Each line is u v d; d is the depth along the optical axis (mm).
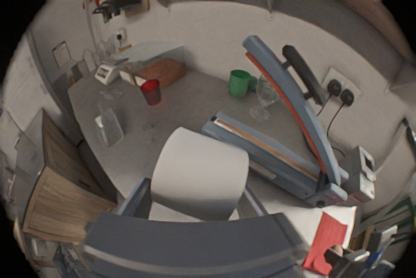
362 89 254
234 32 428
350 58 225
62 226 414
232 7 340
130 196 78
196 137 113
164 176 91
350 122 368
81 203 617
